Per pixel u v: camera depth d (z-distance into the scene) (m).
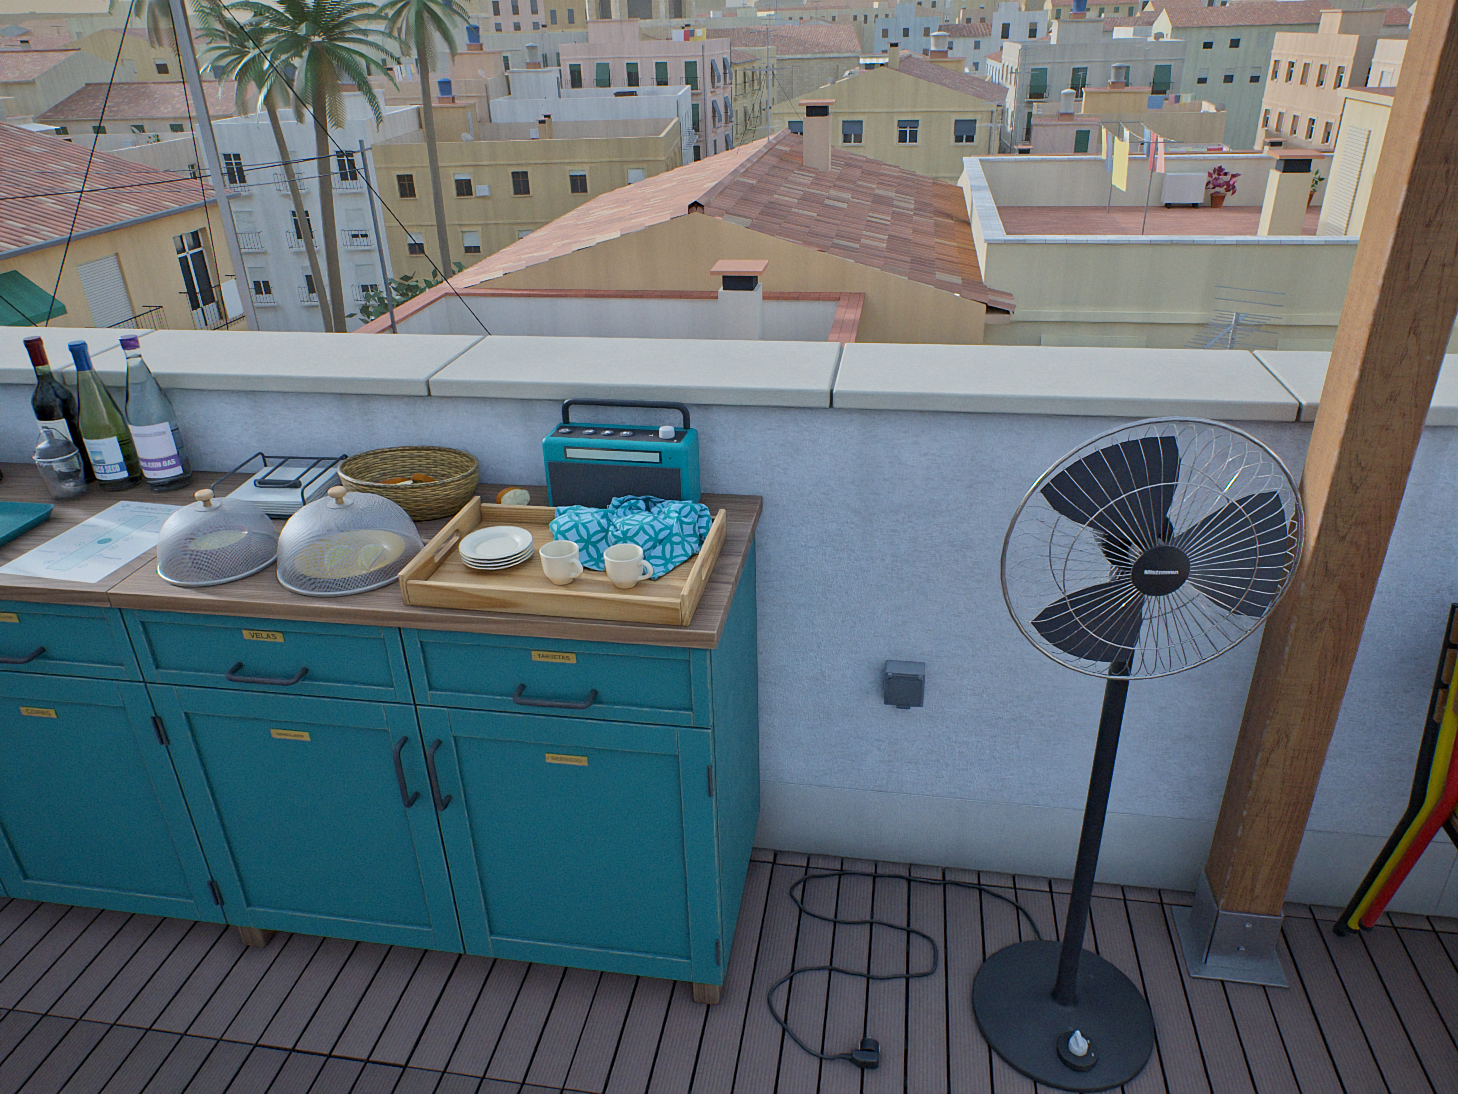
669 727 1.633
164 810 1.925
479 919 1.913
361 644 1.673
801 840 2.326
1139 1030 1.881
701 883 1.774
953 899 2.198
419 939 1.968
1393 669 1.898
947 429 1.836
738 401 1.851
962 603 1.988
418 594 1.604
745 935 2.127
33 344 1.975
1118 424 1.780
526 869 1.843
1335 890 2.139
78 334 2.308
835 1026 1.929
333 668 1.707
